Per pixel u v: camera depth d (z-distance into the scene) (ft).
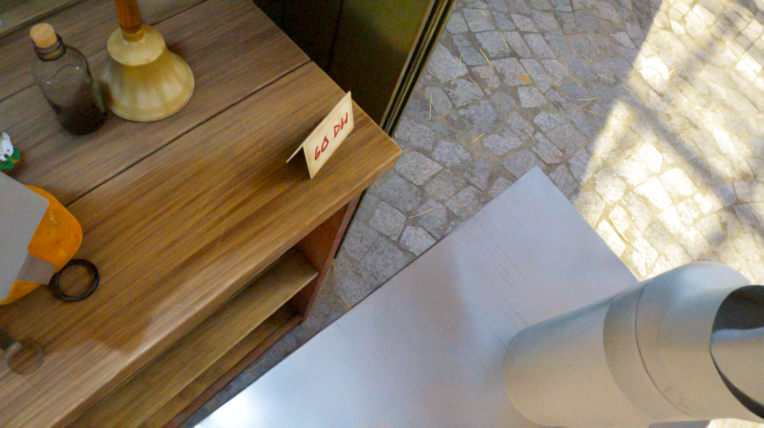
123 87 1.237
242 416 1.156
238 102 1.415
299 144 1.393
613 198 5.125
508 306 1.463
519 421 1.323
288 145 1.383
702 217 5.372
